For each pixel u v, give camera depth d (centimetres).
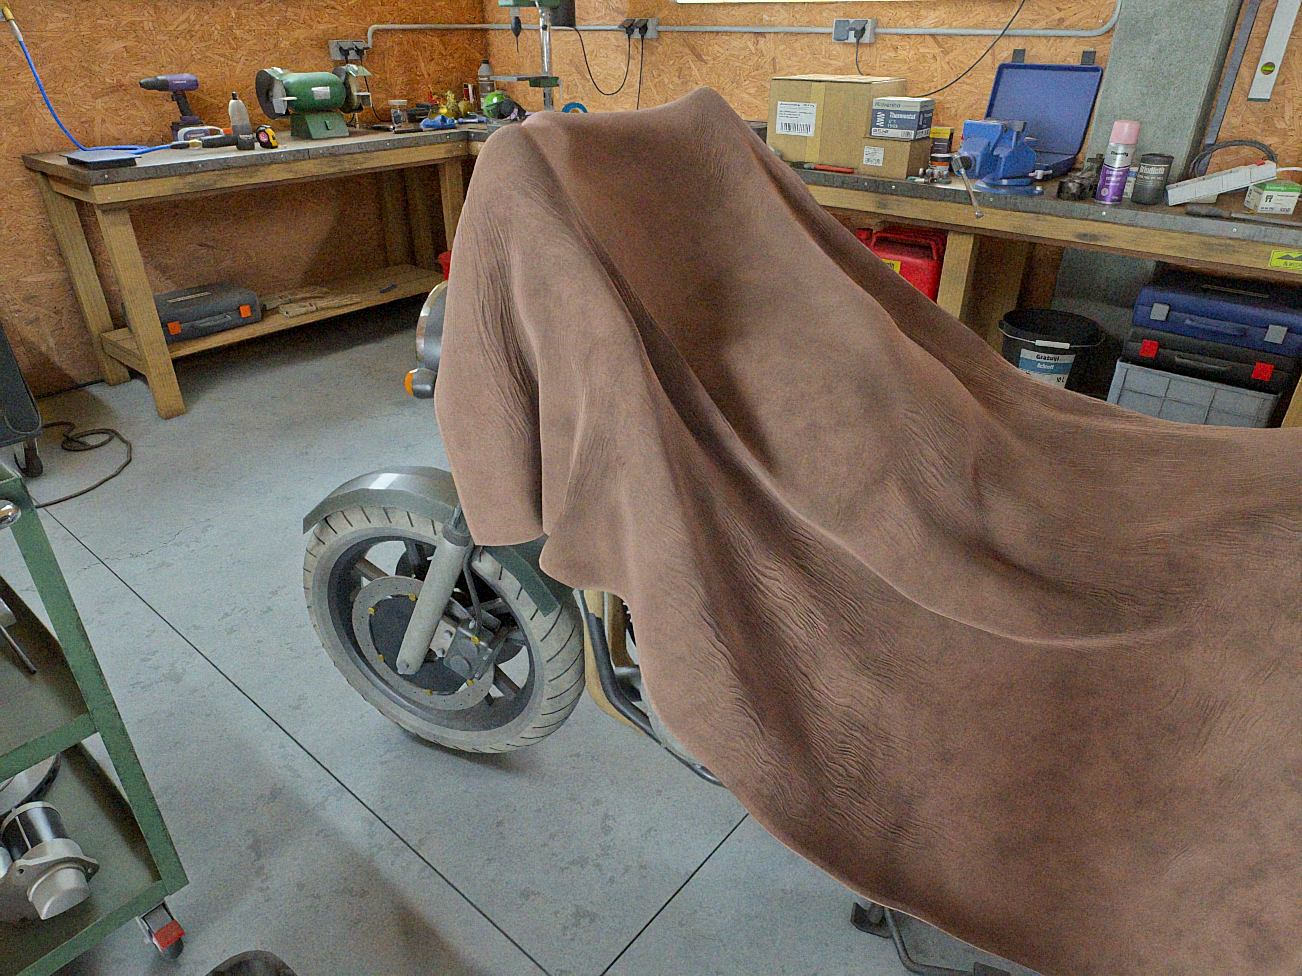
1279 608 90.7
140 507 257.4
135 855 135.3
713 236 113.0
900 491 95.6
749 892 144.4
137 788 119.5
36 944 122.2
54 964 118.6
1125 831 98.7
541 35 355.4
